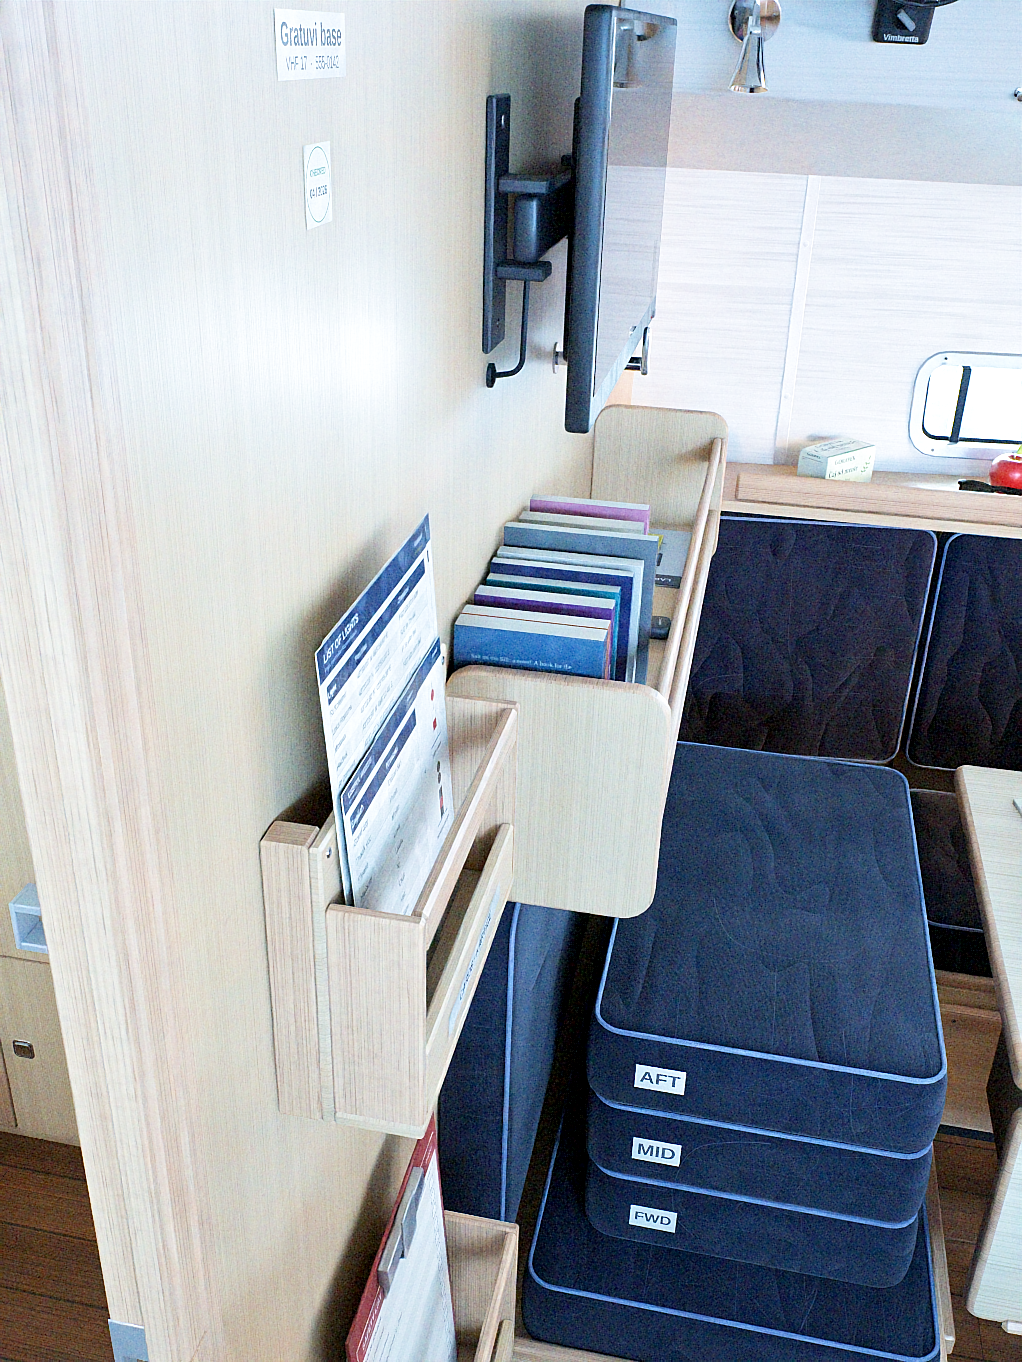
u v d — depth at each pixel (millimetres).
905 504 2085
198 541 566
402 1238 977
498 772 865
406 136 799
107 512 462
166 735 557
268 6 573
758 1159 1309
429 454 947
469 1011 1203
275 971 722
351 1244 995
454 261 953
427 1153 1075
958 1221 1989
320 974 716
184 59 501
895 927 1427
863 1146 1287
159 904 543
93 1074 560
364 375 772
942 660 2220
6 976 1891
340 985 716
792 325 2285
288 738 713
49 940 530
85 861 496
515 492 1307
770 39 1651
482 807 821
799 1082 1247
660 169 1423
